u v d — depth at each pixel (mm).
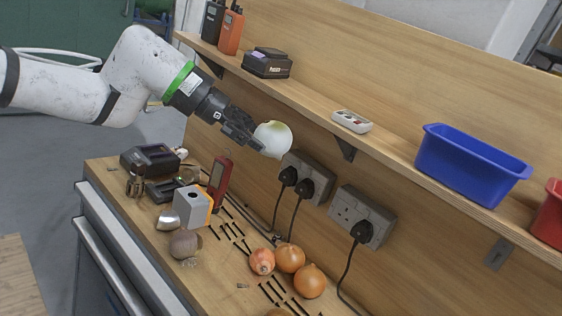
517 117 636
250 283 859
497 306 698
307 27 902
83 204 1137
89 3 2769
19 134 2602
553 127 605
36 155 2452
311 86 918
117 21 2984
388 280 847
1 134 2536
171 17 4712
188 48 4678
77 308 1314
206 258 886
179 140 3278
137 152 1114
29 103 619
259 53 850
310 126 937
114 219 983
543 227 517
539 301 651
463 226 720
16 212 1967
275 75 880
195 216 936
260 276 889
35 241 1840
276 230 1071
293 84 900
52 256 1793
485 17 681
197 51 965
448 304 761
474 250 713
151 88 701
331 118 731
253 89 1056
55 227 1959
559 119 598
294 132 975
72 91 652
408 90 757
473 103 679
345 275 868
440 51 705
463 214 717
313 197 902
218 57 912
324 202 926
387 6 801
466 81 682
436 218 754
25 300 823
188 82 701
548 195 516
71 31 2776
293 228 1024
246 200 1141
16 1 2445
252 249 967
